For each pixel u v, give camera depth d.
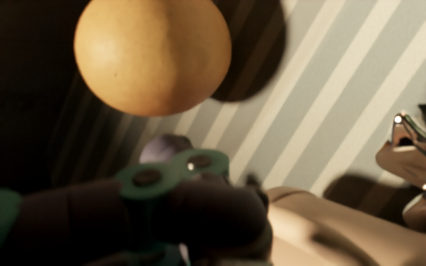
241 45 0.245
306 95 0.220
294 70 0.224
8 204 0.078
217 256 0.081
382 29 0.197
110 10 0.192
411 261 0.133
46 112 0.450
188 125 0.269
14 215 0.076
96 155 0.325
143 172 0.090
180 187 0.087
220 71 0.218
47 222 0.077
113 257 0.094
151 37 0.190
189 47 0.198
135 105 0.202
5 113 0.418
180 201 0.085
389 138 0.179
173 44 0.193
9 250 0.074
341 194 0.209
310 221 0.124
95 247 0.081
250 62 0.241
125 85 0.194
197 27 0.202
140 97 0.198
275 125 0.231
